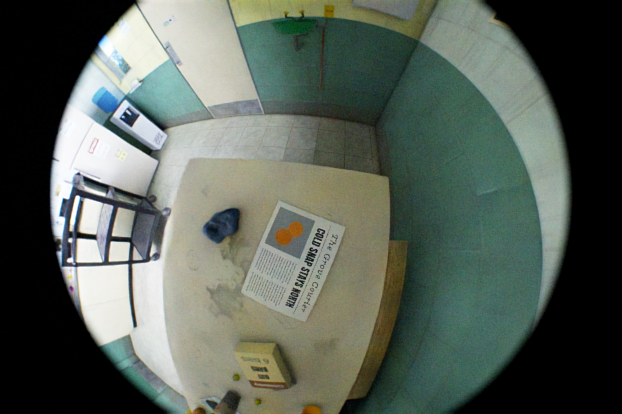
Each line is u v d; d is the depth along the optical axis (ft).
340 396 0.456
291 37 1.868
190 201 1.104
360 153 4.059
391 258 1.821
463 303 0.660
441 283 1.102
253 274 0.912
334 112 4.230
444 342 0.586
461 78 0.772
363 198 1.117
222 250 0.977
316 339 0.753
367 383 0.974
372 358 1.225
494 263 0.492
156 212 2.760
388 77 2.486
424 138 1.871
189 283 0.854
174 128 4.826
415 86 1.869
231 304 0.832
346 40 1.821
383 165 3.660
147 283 2.480
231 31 1.502
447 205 1.339
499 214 0.553
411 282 1.699
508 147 0.425
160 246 3.041
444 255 1.216
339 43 1.927
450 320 0.701
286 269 0.932
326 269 0.933
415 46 1.412
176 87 2.681
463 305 0.647
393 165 3.073
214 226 0.945
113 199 1.248
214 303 0.819
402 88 2.375
